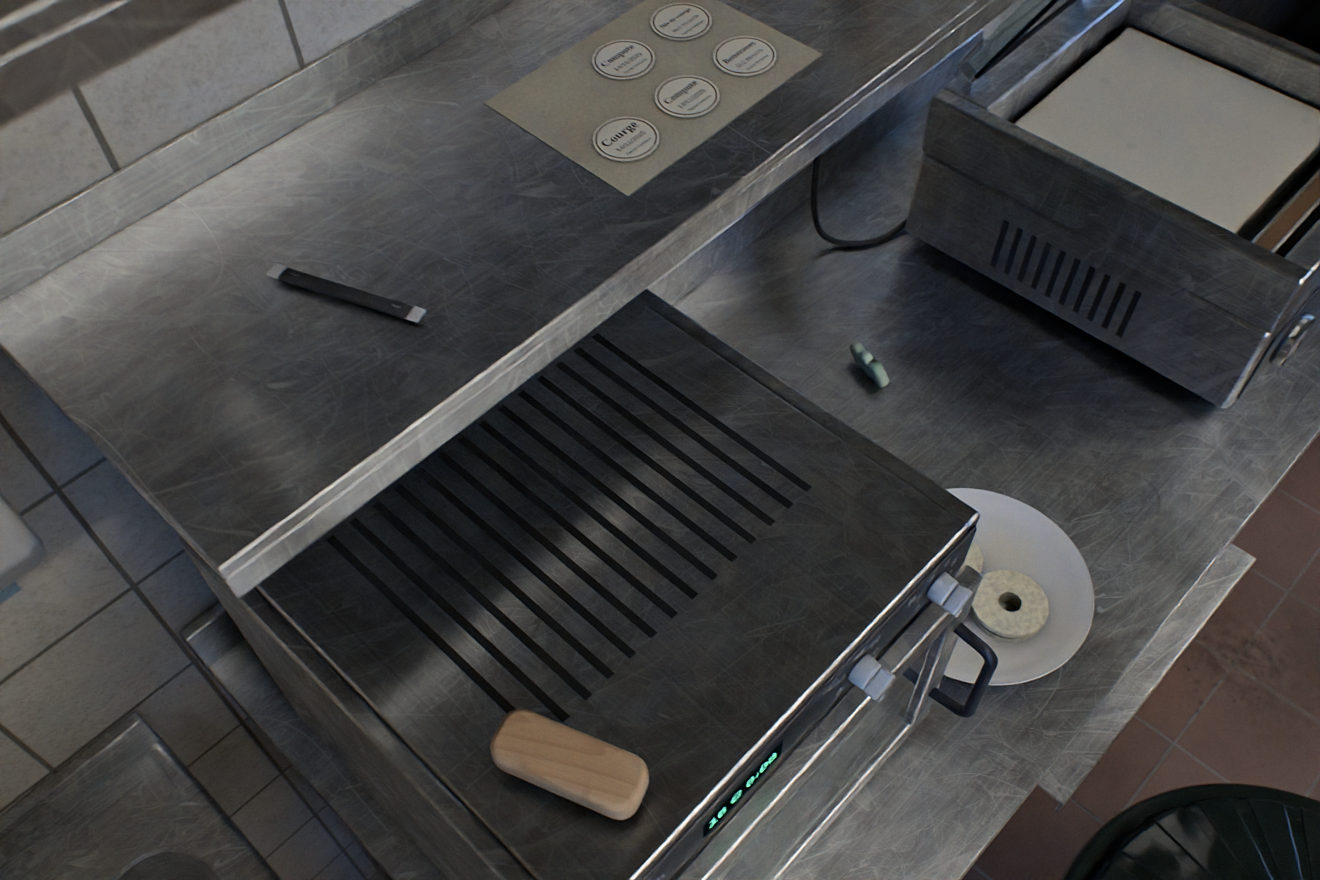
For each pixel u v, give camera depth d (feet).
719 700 2.423
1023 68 4.245
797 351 4.419
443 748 2.382
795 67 2.891
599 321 2.557
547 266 2.521
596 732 2.391
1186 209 3.795
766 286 4.623
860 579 2.582
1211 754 6.474
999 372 4.325
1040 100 4.436
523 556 2.642
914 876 3.272
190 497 2.190
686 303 4.584
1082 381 4.288
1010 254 4.362
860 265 4.673
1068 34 4.353
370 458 2.235
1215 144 4.190
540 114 2.819
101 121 2.464
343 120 2.829
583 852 2.250
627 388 2.923
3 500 2.358
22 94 1.359
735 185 2.659
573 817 2.290
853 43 2.944
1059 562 3.800
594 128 2.782
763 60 2.904
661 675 2.460
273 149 2.773
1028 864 6.156
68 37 1.361
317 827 5.009
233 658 3.734
